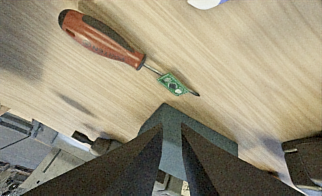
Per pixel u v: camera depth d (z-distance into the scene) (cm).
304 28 11.7
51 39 18.4
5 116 255.3
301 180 17.2
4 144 441.7
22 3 16.3
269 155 23.2
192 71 16.5
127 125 27.7
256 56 13.8
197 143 7.0
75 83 23.1
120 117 26.4
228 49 14.0
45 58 21.0
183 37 14.3
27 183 314.1
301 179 17.2
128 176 5.4
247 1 11.3
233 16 12.1
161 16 13.5
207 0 10.4
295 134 19.0
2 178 684.9
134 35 15.4
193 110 20.6
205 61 15.3
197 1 10.6
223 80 16.3
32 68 23.2
